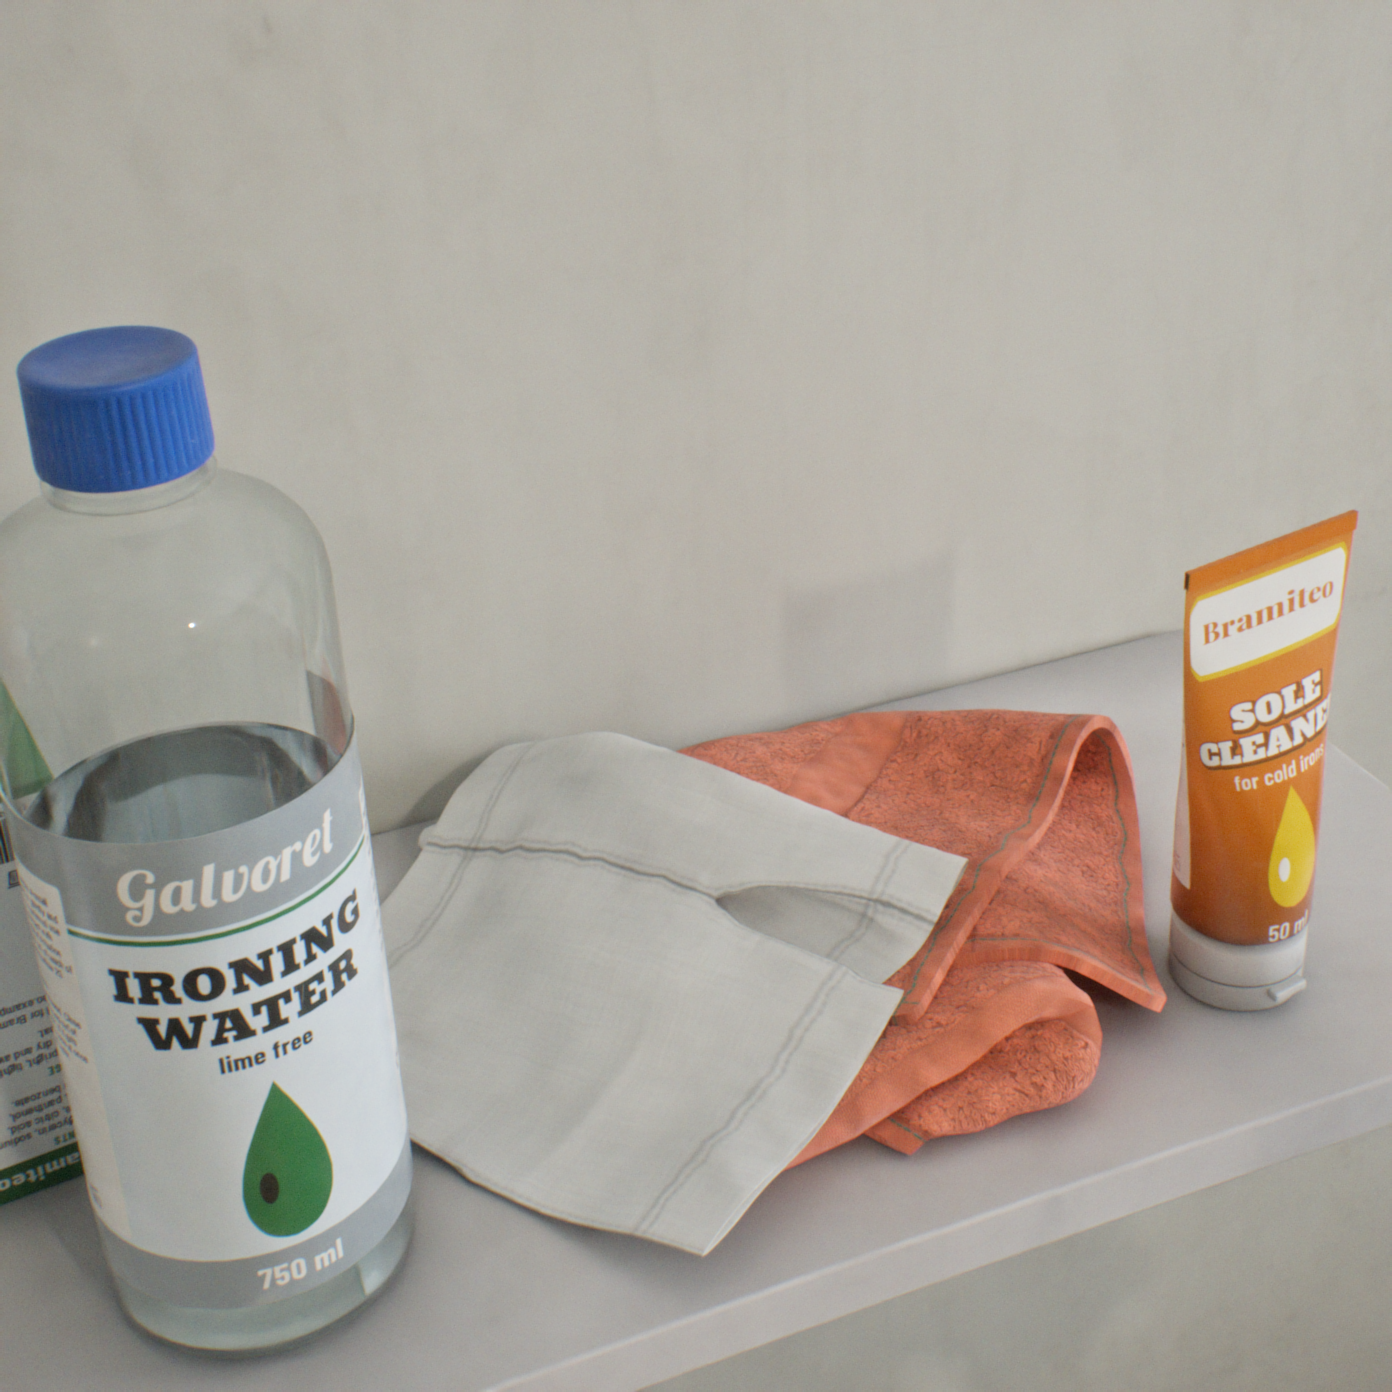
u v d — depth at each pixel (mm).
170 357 435
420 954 650
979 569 768
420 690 700
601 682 726
